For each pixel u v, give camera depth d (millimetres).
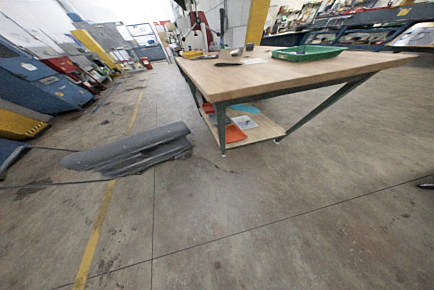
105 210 785
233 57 571
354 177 778
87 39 3641
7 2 2177
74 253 635
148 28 5218
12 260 640
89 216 767
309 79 297
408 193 681
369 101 1414
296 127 757
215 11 1164
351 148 948
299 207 685
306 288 476
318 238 580
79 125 1721
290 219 648
